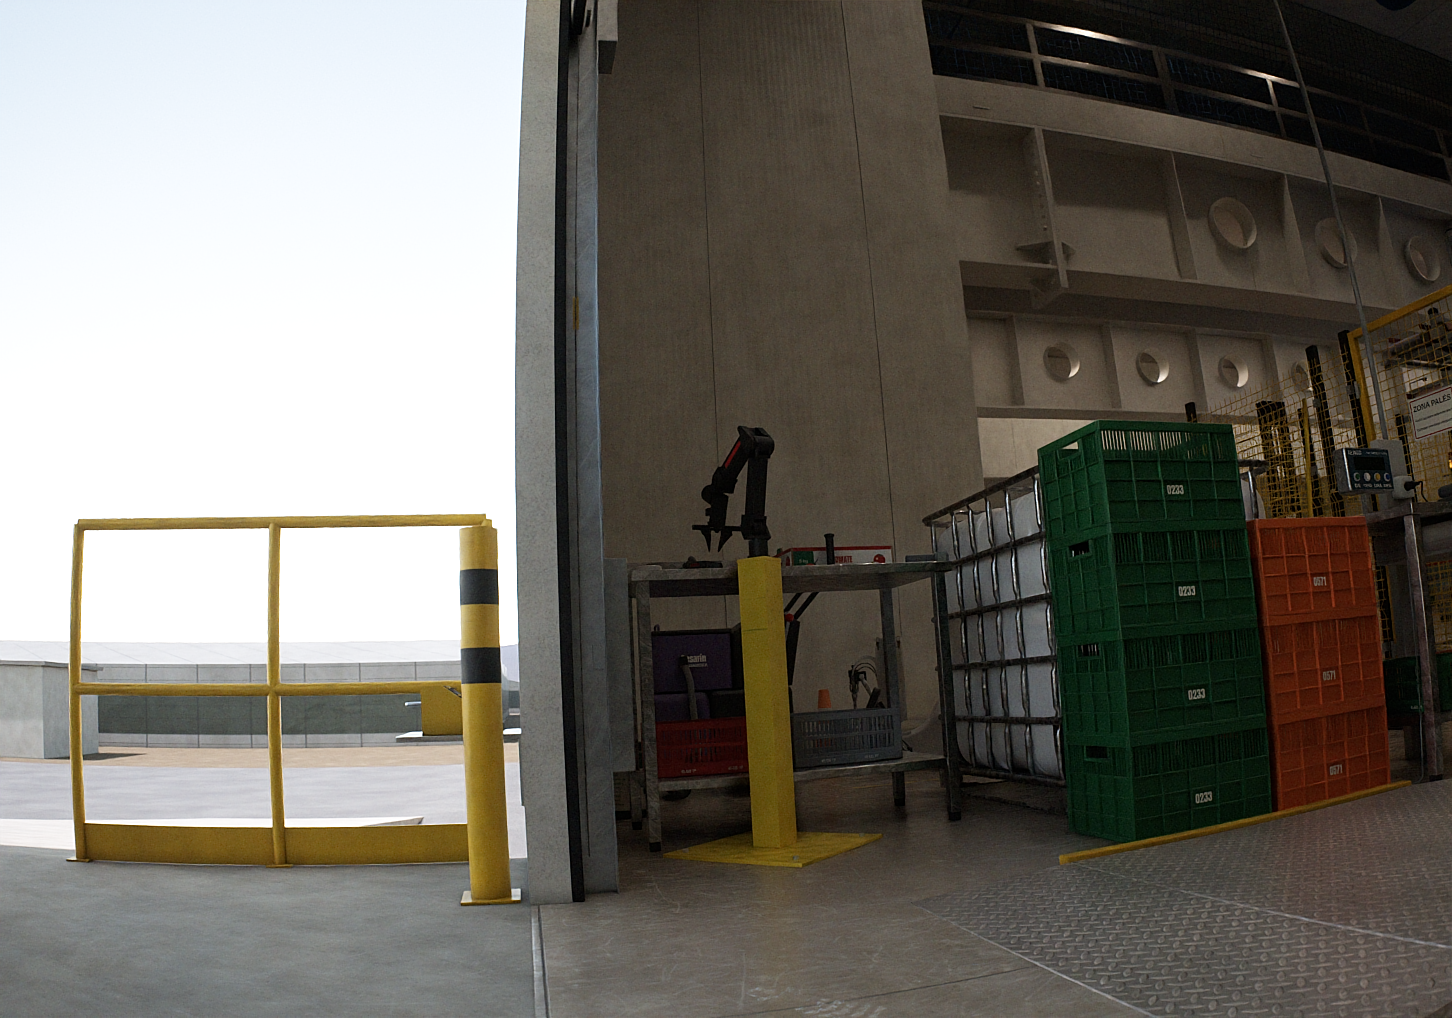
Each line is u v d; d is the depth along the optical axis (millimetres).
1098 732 2644
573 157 2743
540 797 2307
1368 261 11748
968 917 1895
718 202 6549
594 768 2444
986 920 1851
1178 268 10811
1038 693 3337
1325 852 1886
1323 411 4823
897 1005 1407
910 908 2044
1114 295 10814
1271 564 2724
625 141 6476
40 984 1339
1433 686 2651
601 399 6101
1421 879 1510
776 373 6410
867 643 6211
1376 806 2285
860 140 6916
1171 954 1440
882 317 6674
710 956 1760
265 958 1697
